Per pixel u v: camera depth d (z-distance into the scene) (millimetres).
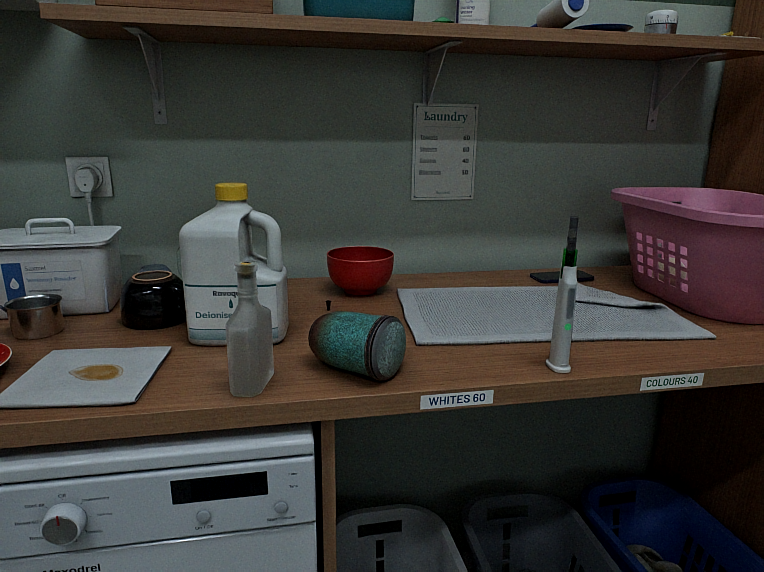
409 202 1259
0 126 1063
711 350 861
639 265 1249
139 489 666
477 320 965
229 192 810
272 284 827
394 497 1475
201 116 1126
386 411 714
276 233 845
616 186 1347
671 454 1497
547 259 1366
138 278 928
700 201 1252
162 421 660
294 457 699
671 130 1334
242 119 1142
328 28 924
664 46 1046
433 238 1294
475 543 1243
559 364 775
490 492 1531
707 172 1361
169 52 1083
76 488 650
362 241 1263
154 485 668
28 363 781
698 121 1341
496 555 1426
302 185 1203
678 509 1422
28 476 637
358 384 733
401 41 1030
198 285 817
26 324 855
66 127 1085
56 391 687
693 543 1370
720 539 1296
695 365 806
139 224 1161
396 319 741
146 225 1164
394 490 1469
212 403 678
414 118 1205
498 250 1334
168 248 1186
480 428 1466
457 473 1492
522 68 1224
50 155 1093
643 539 1489
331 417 702
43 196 1111
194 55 1093
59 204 1121
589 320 974
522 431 1495
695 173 1378
